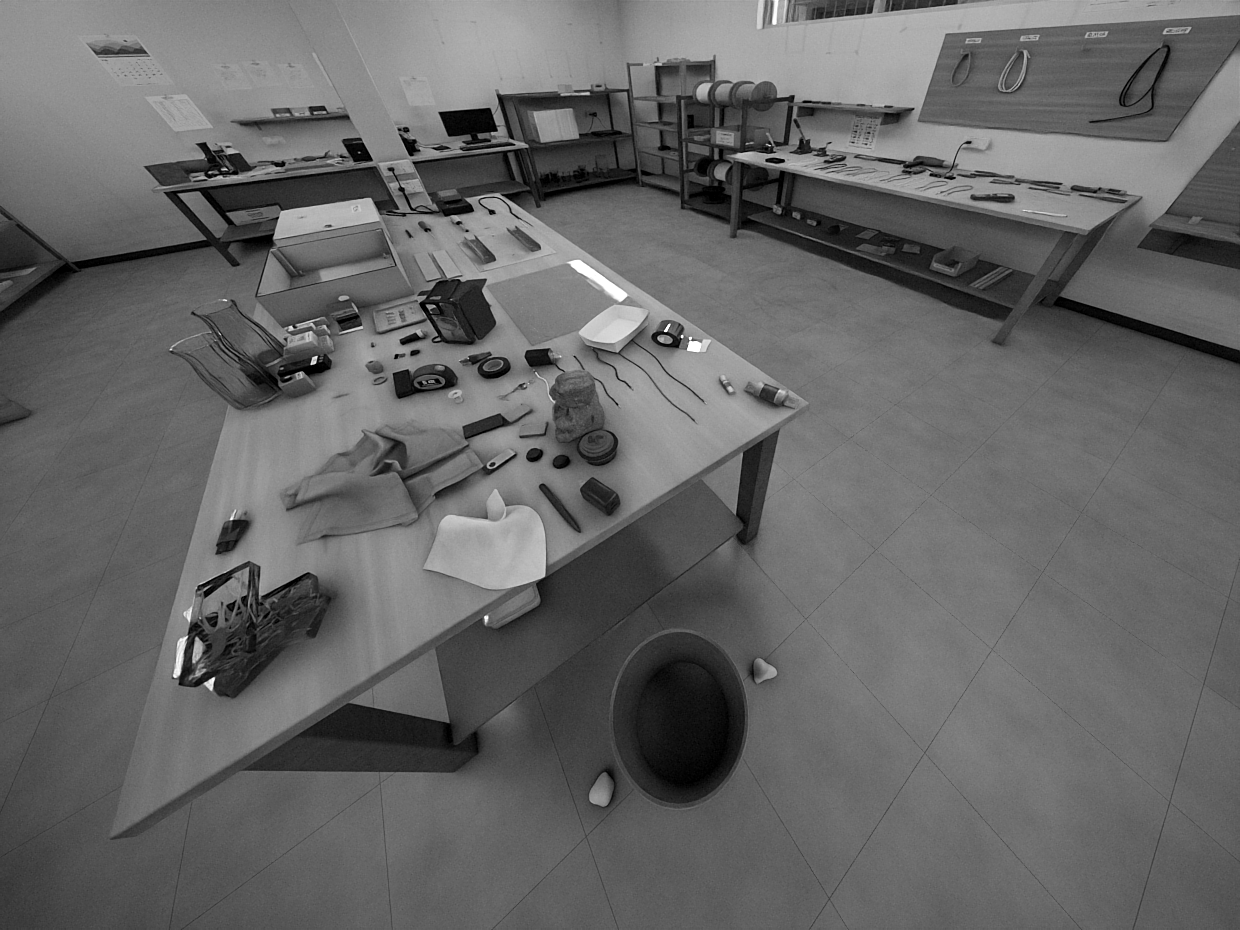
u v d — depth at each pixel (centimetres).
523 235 162.1
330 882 73.6
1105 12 175.0
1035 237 229.2
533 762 85.7
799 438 157.3
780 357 200.4
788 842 76.2
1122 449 149.4
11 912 71.8
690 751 86.3
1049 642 101.0
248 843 77.6
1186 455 146.5
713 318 232.3
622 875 73.5
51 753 88.6
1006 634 102.6
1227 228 167.8
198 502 139.9
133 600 114.2
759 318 231.1
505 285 125.9
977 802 79.7
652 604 110.2
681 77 348.3
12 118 265.1
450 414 79.5
